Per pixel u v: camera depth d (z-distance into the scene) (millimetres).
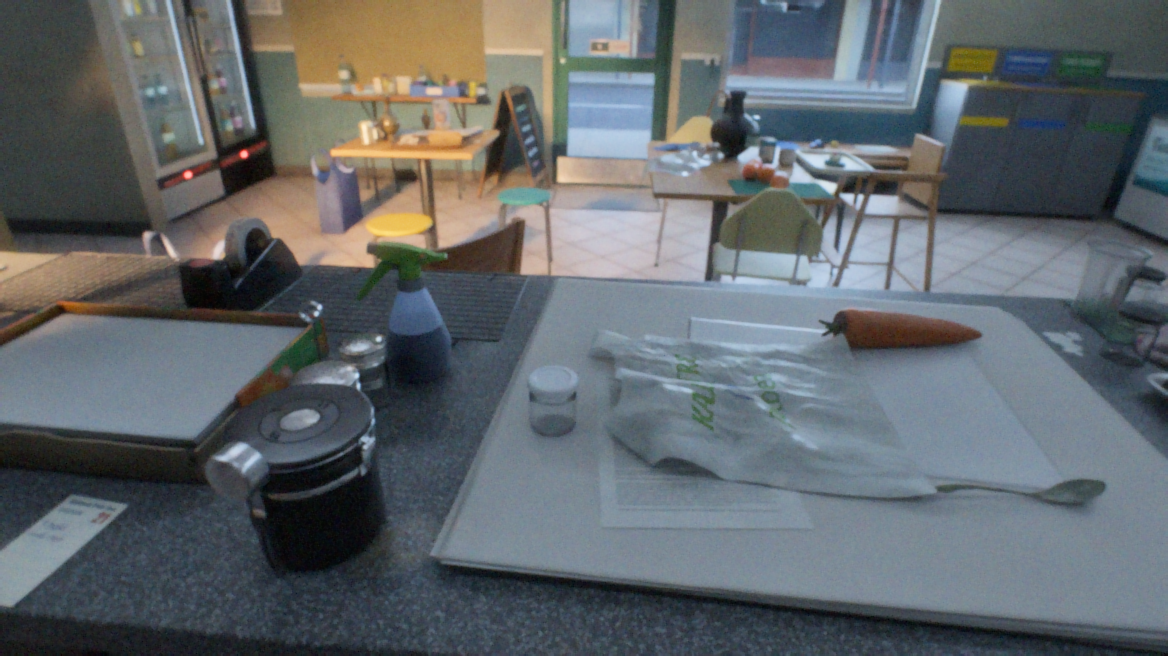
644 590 553
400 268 813
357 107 5271
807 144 5000
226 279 974
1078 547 581
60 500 634
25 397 720
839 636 513
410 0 4853
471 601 539
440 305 1086
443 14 4884
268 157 5400
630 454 698
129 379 762
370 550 587
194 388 747
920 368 885
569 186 5398
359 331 958
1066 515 620
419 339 831
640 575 547
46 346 832
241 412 564
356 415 564
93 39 3483
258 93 5269
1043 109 4454
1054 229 4586
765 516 614
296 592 542
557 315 1020
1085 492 639
